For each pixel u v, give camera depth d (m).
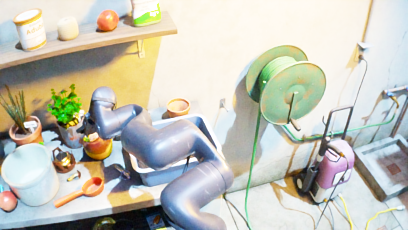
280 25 1.443
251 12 1.360
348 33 1.585
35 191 1.027
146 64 1.382
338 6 1.455
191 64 1.448
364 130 2.226
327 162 1.846
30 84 1.260
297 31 1.490
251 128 1.830
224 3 1.298
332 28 1.535
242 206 2.093
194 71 1.477
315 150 2.173
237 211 2.063
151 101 1.515
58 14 1.116
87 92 1.379
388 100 2.091
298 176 2.144
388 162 2.288
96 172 1.228
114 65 1.338
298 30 1.488
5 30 1.073
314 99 1.503
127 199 1.134
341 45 1.626
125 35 1.079
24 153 1.138
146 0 1.070
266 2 1.346
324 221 1.969
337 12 1.478
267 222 1.990
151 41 1.319
